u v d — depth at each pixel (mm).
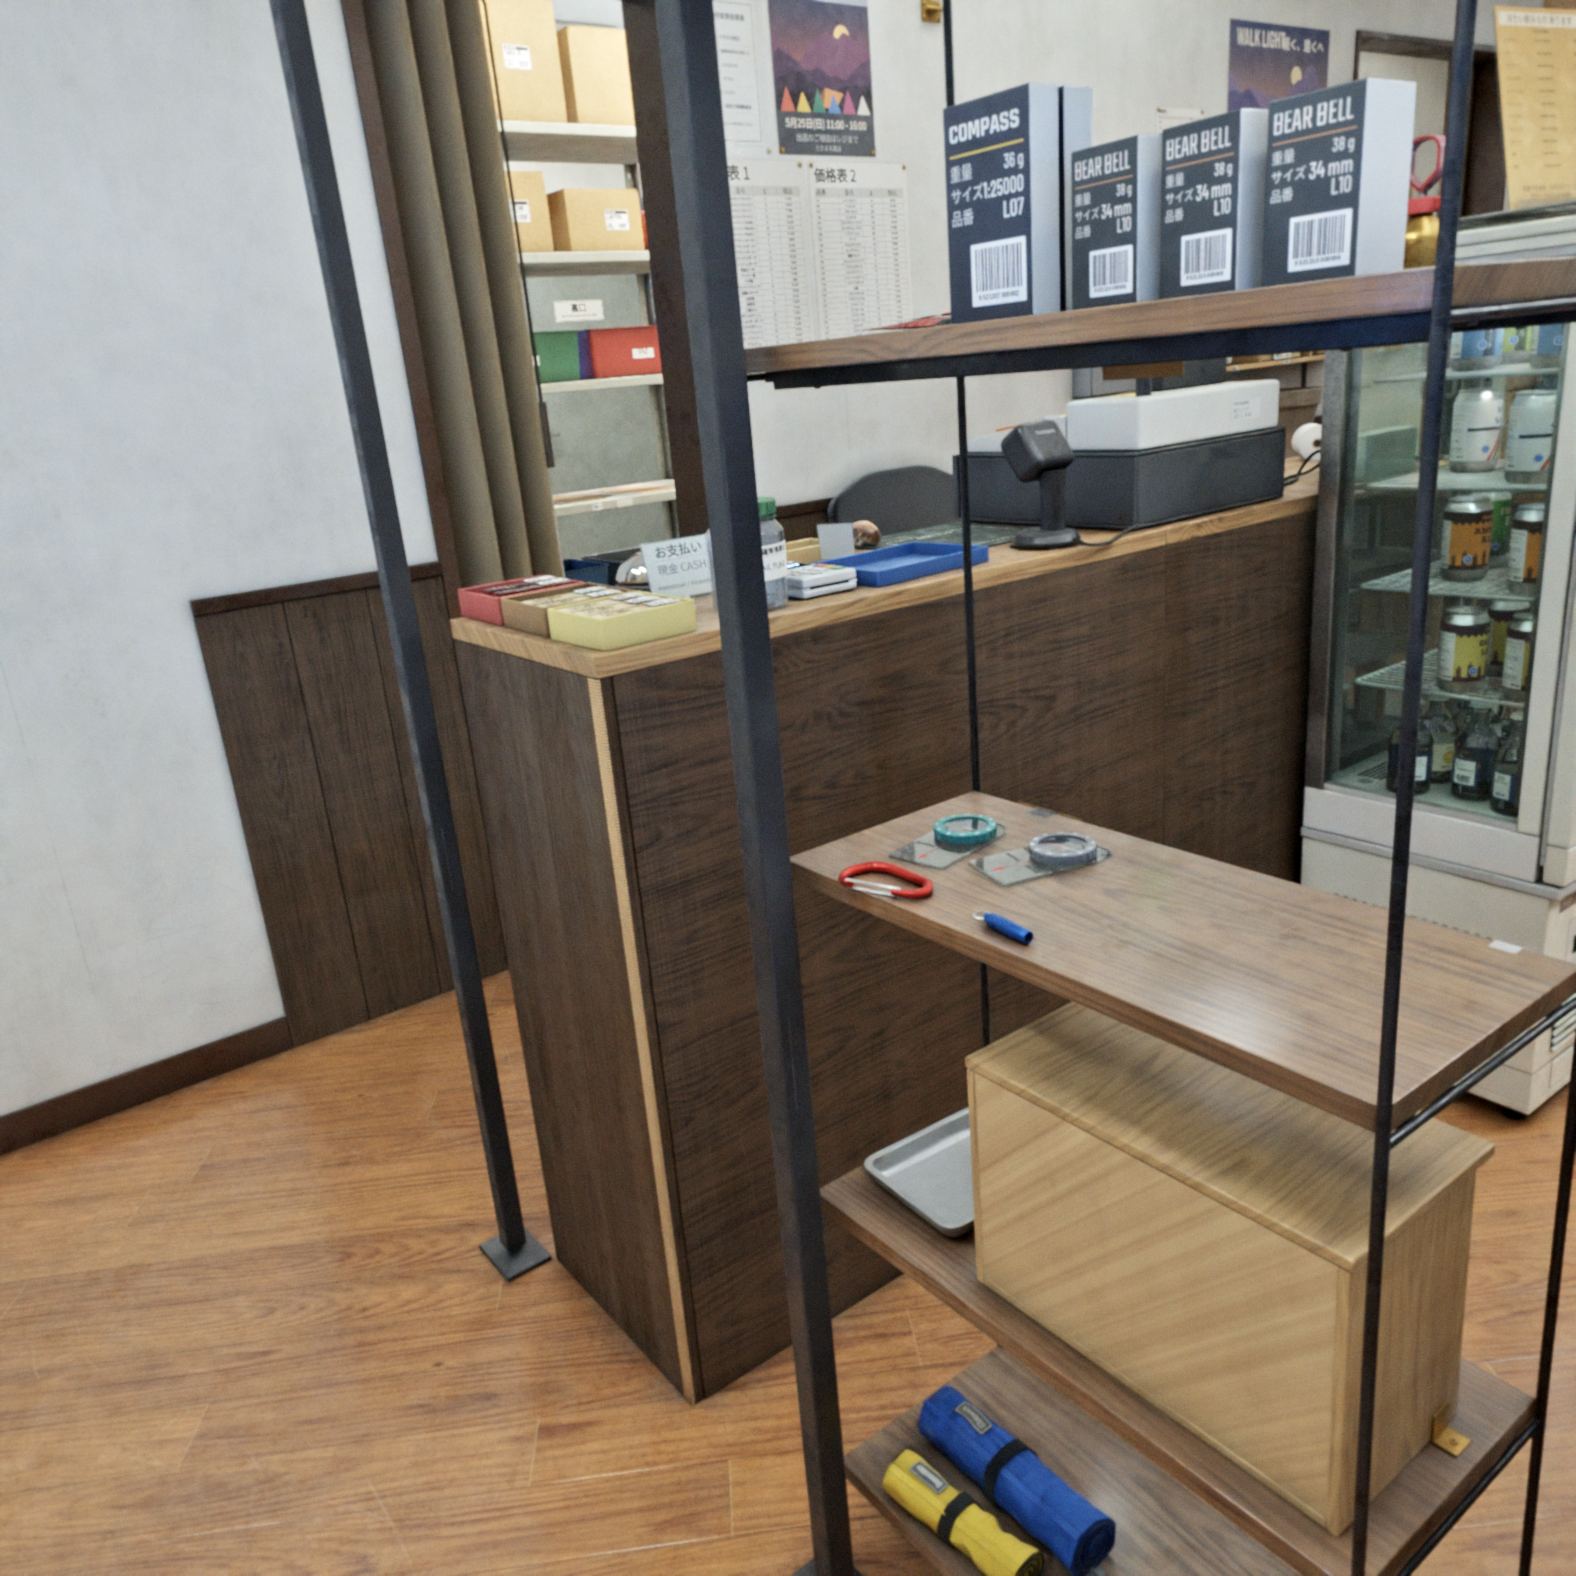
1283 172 624
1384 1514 830
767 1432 1508
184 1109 2328
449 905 1665
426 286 2438
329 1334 1732
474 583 2614
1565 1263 1669
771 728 1007
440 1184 2036
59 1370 1716
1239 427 1865
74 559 2130
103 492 2136
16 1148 2249
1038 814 1143
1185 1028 774
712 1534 1384
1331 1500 812
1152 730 1845
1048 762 1719
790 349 913
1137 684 1803
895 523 3122
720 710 1372
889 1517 1237
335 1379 1652
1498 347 1828
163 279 2129
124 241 2086
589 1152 1623
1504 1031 750
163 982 2349
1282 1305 804
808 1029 1546
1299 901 926
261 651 2327
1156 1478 1242
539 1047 1675
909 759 1559
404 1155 2123
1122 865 1016
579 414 6187
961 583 1553
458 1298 1777
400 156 2376
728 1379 1580
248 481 2267
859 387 3048
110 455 2131
